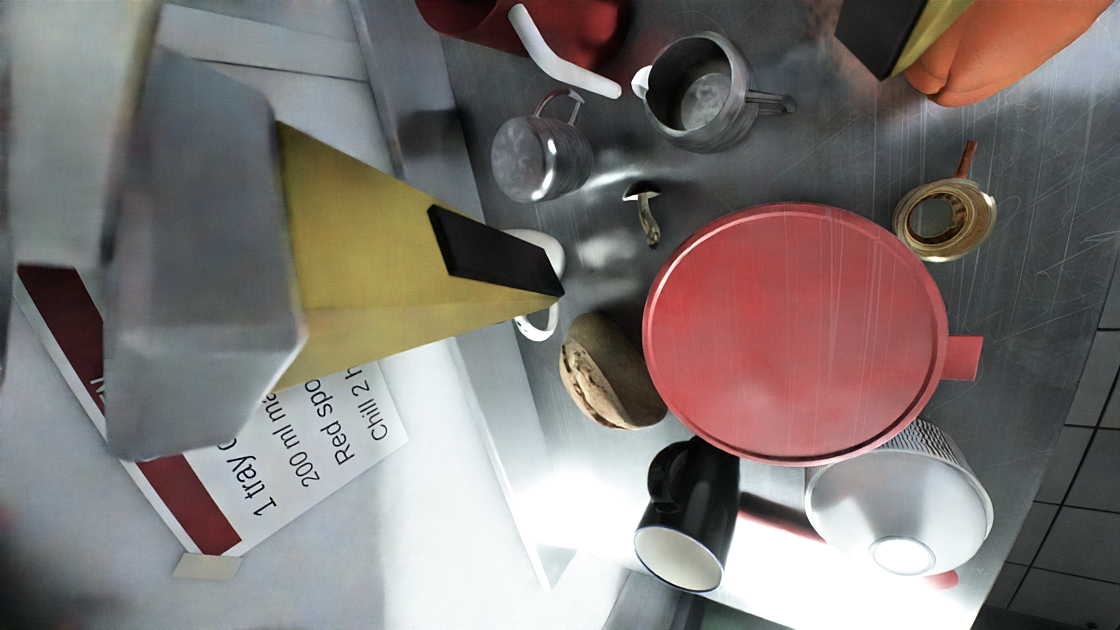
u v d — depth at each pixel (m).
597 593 0.756
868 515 0.212
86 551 0.171
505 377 0.476
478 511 0.463
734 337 0.213
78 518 0.169
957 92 0.151
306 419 0.285
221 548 0.228
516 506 0.493
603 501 0.535
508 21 0.183
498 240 0.061
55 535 0.160
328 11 0.286
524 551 0.543
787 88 0.228
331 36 0.291
